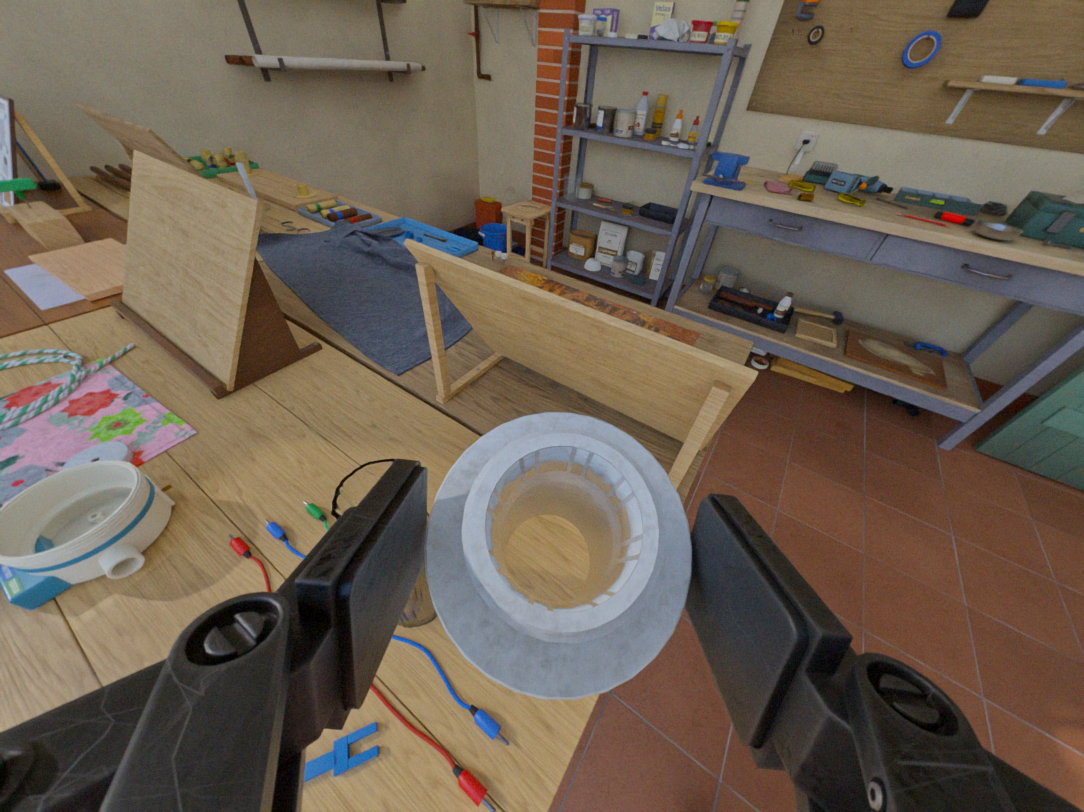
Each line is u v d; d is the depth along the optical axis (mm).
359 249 1061
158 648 373
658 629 85
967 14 1408
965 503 1552
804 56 1730
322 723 56
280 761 52
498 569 75
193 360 662
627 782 884
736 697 70
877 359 1841
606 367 485
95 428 561
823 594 1238
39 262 885
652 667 1056
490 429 617
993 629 1194
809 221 1598
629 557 80
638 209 2454
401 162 2484
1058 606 1262
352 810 303
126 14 1364
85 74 1346
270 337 651
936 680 1080
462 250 1101
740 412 1872
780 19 1710
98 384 628
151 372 662
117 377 643
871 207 1575
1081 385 1461
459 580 89
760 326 2032
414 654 383
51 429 554
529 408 660
